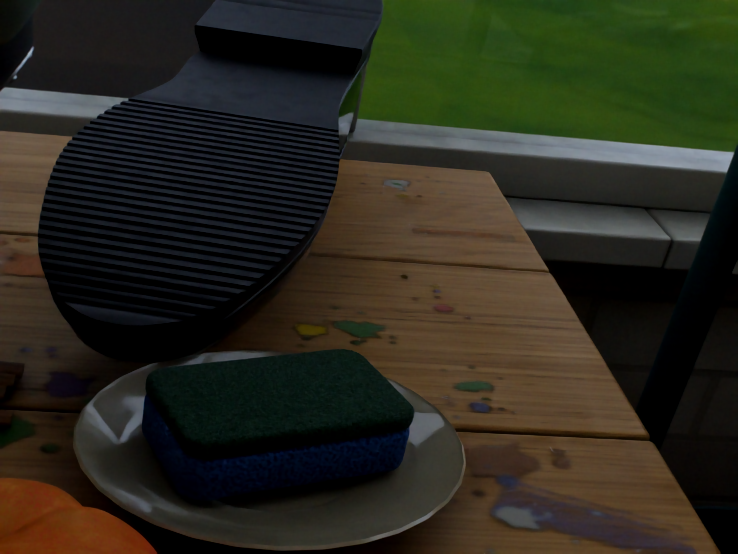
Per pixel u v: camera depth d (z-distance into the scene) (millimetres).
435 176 704
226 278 403
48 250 407
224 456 340
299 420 353
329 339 484
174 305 393
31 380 424
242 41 549
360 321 504
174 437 346
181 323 391
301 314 503
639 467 421
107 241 412
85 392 420
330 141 474
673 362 668
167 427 354
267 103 499
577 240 776
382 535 335
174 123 474
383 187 673
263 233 420
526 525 378
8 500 251
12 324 462
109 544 247
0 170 620
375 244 590
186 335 398
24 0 294
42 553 238
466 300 539
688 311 651
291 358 389
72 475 373
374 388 377
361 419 358
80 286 396
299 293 523
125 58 1579
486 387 462
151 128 468
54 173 437
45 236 412
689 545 380
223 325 413
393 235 604
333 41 545
